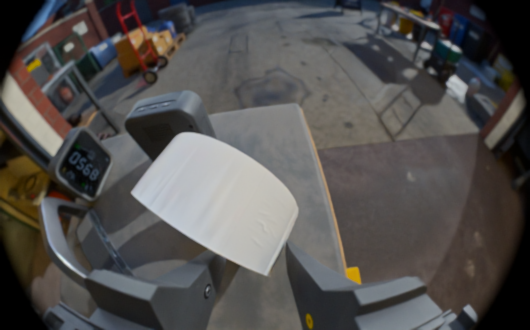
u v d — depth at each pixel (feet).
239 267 0.503
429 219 2.575
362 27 8.854
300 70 5.631
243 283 0.475
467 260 1.892
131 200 0.667
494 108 3.497
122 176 0.745
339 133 3.940
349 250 2.582
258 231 0.293
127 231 0.589
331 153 3.660
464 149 3.272
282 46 6.998
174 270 0.224
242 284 0.473
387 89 4.807
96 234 0.515
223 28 9.948
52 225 0.302
